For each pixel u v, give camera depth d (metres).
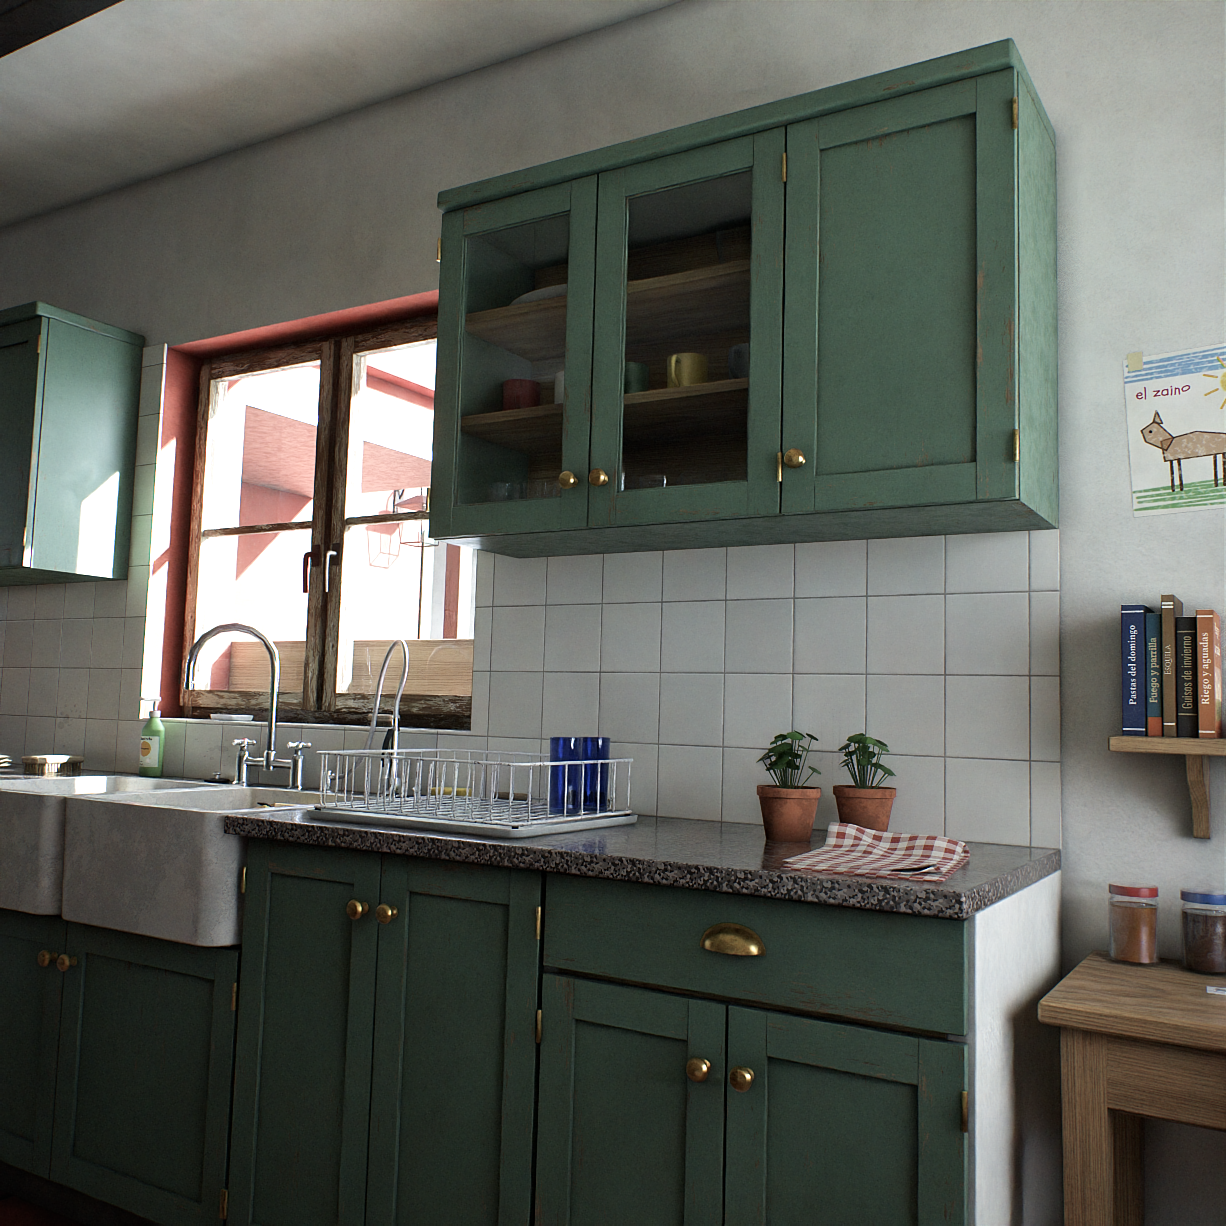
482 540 2.399
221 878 2.201
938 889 1.491
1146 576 1.982
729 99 2.503
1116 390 2.036
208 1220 2.168
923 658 2.160
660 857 1.737
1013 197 1.830
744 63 2.492
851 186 1.985
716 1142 1.655
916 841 1.826
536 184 2.320
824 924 1.602
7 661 3.691
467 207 2.427
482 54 2.826
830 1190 1.571
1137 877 1.946
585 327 2.239
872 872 1.608
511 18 2.675
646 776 2.444
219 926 2.196
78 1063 2.418
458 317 2.411
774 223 2.047
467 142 2.887
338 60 2.870
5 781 2.856
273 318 3.201
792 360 2.004
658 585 2.472
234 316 3.287
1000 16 2.208
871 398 1.930
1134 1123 1.828
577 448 2.222
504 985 1.880
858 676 2.223
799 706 2.280
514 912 1.873
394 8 2.649
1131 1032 1.521
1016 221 1.835
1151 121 2.048
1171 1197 1.876
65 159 3.442
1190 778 1.819
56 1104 2.432
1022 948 1.739
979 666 2.106
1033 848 2.010
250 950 2.177
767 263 2.046
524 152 2.788
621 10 2.632
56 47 2.848
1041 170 2.005
